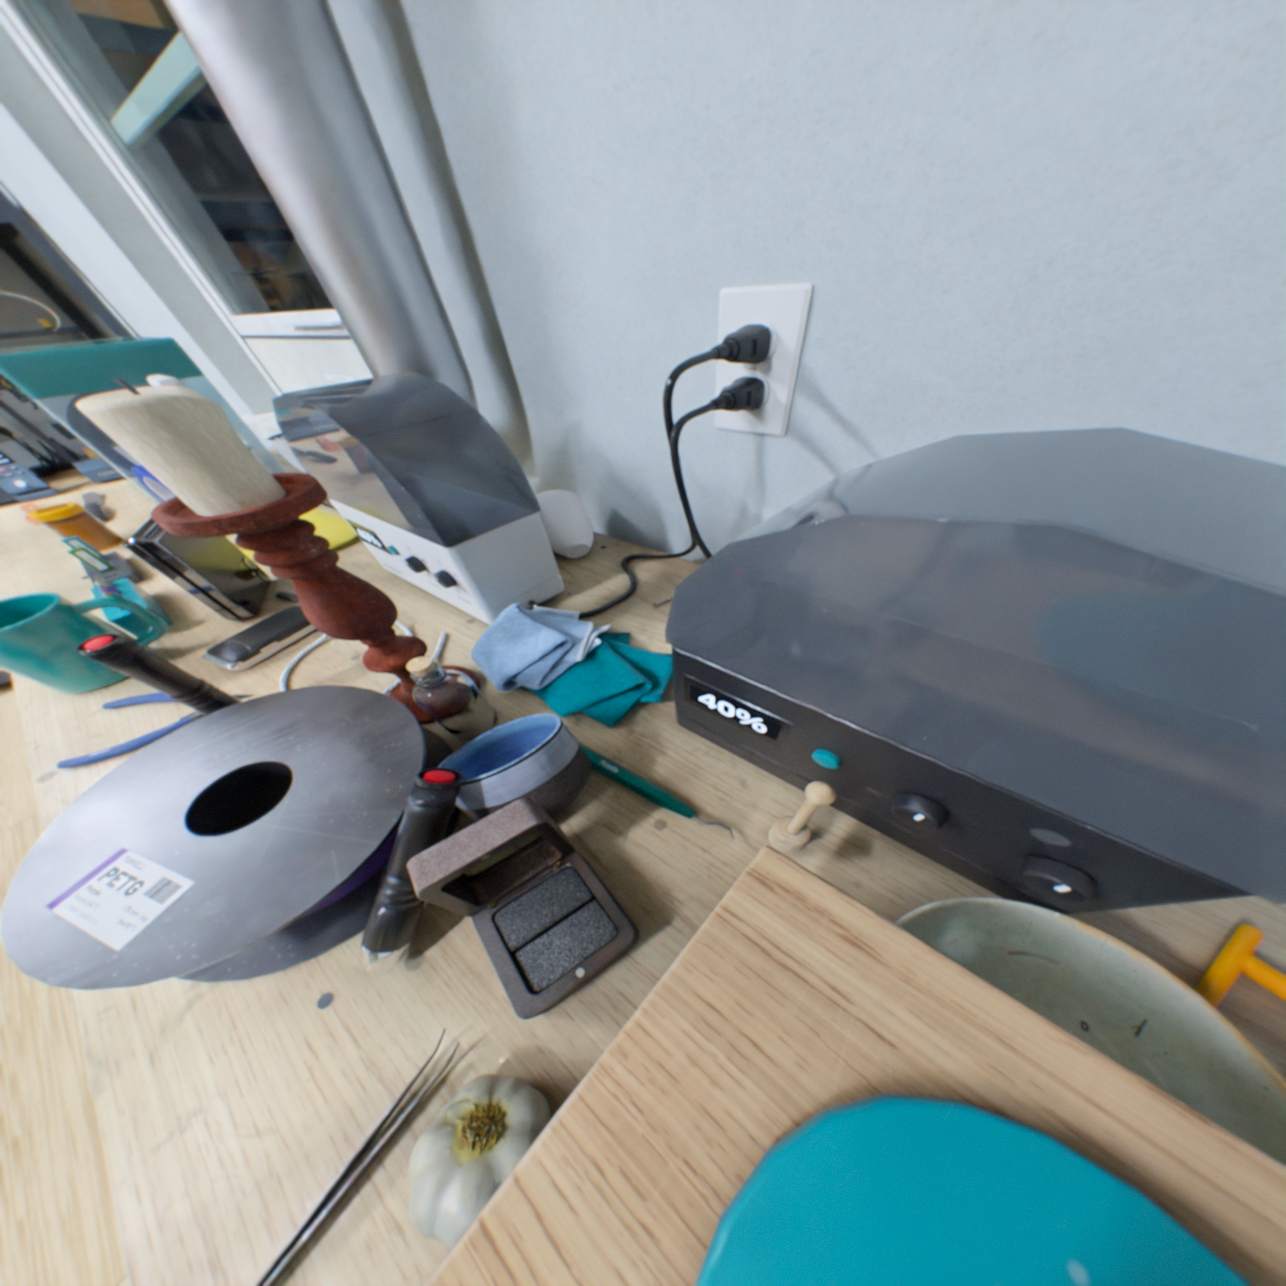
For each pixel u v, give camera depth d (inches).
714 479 17.49
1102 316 8.81
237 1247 6.46
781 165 9.98
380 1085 7.69
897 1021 5.35
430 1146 6.32
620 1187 4.50
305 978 8.98
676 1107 4.91
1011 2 7.08
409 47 12.82
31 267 58.45
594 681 14.08
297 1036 8.28
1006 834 7.36
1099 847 6.29
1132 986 7.51
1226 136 6.83
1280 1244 4.01
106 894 8.29
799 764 10.05
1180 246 7.74
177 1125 7.47
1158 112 7.01
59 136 33.24
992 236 8.91
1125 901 6.79
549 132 12.25
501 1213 4.42
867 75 8.41
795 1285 3.82
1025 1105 4.76
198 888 8.28
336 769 10.18
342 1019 8.43
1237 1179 4.30
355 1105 7.52
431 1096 7.54
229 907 7.98
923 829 8.08
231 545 20.06
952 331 10.27
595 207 12.93
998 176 8.35
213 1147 7.24
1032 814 6.63
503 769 9.11
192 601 21.05
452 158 14.44
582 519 20.94
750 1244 3.99
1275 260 7.31
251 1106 7.59
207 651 16.94
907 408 11.90
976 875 8.91
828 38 8.37
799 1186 4.22
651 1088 5.04
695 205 11.47
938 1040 5.20
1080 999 7.62
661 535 21.95
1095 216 8.03
